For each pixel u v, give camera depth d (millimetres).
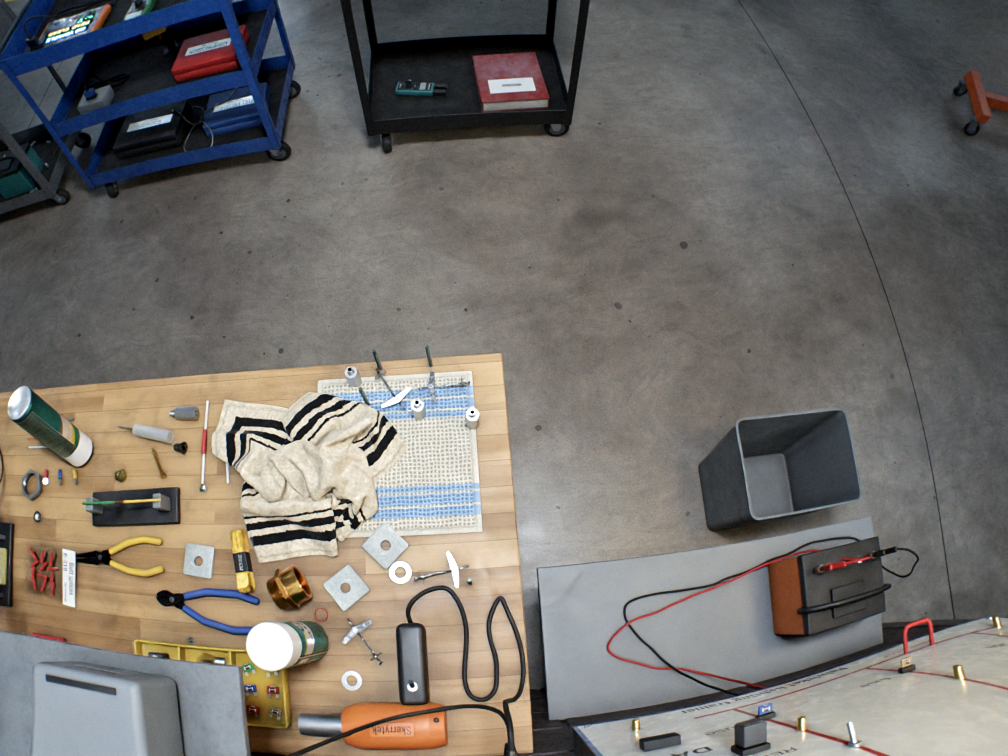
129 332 2025
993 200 2247
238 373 979
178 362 1976
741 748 489
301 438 911
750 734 488
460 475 910
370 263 2095
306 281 2075
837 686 657
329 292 2057
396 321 2011
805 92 2452
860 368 1921
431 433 934
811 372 1919
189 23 1981
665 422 1869
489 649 819
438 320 2009
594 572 1216
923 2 2897
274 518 872
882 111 2442
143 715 426
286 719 758
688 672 1129
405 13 2637
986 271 2085
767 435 1620
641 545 1734
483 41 2294
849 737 417
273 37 2614
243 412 952
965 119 2467
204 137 2191
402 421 942
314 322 2017
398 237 2131
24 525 880
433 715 730
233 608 841
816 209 2176
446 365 977
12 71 1470
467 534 881
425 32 2569
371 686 801
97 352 1999
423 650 780
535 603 1682
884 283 2051
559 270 2071
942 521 1696
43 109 2583
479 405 952
